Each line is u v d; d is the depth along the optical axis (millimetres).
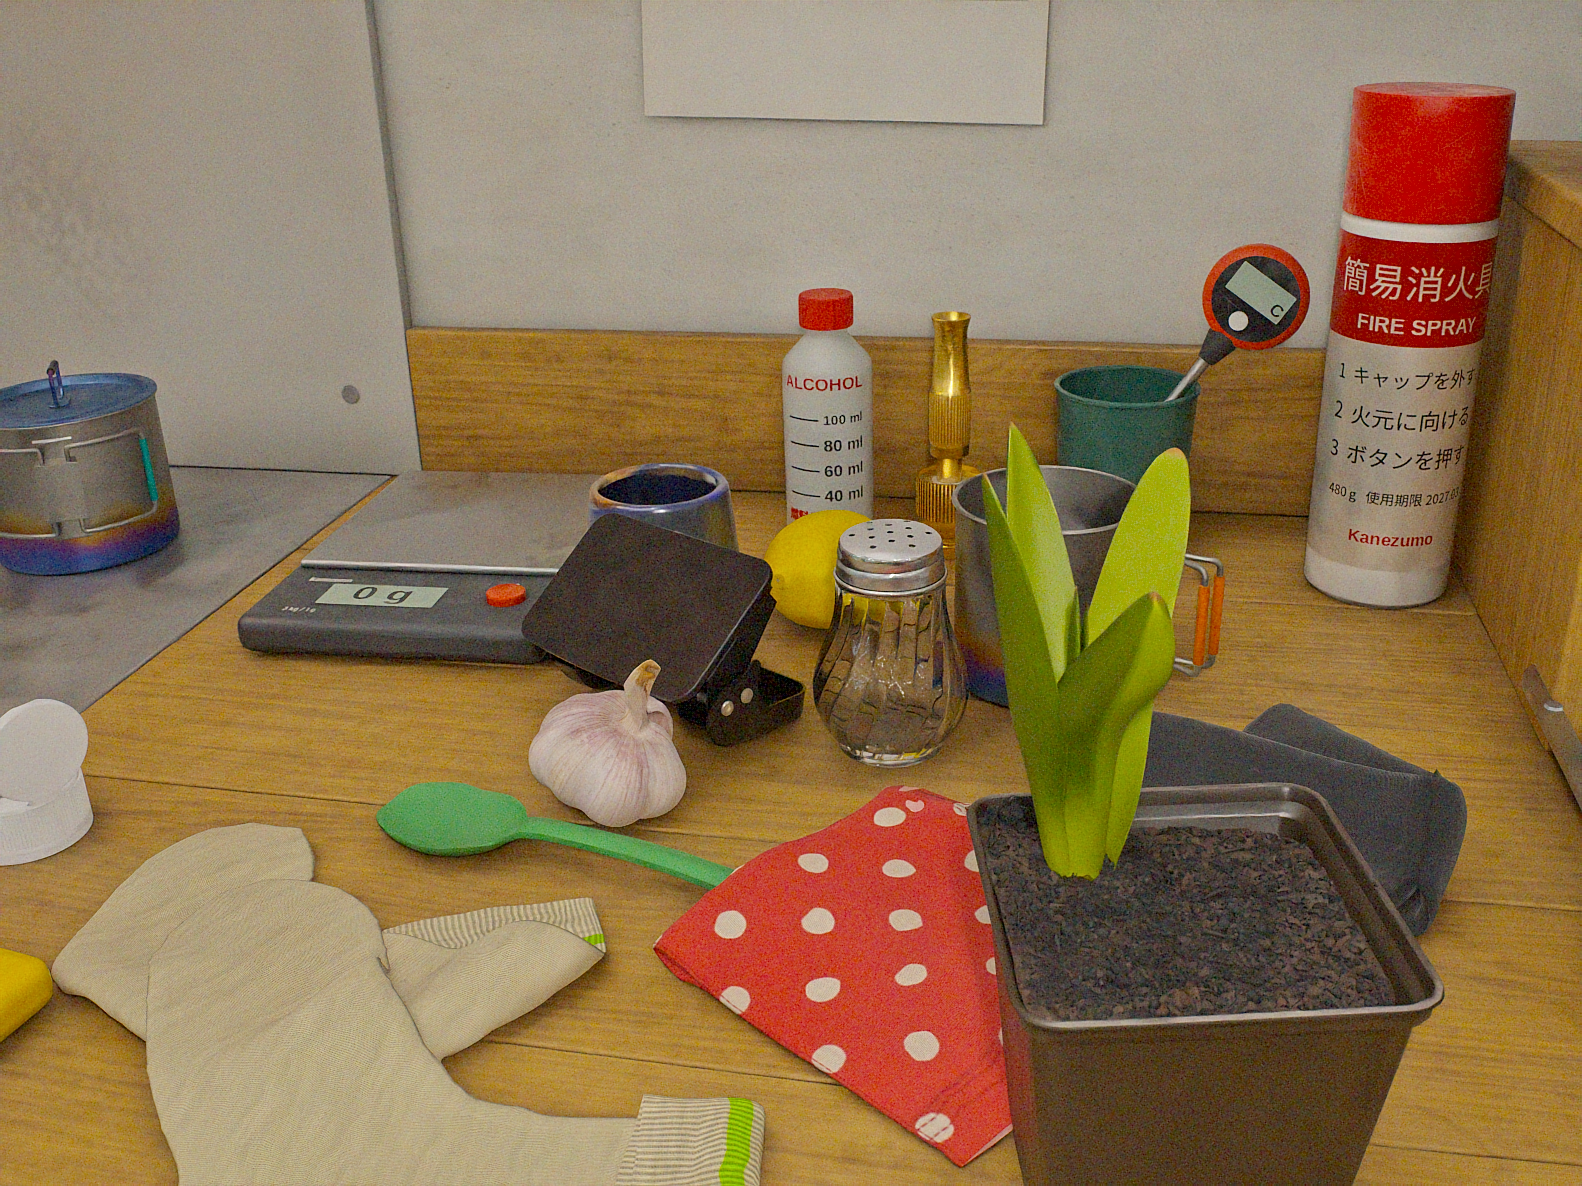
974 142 781
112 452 772
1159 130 760
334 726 622
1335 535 697
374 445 909
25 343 932
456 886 515
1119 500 637
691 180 819
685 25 784
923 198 798
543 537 742
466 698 642
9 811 525
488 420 885
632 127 814
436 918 492
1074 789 343
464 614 671
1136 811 380
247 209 866
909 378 823
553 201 840
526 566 708
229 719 630
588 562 621
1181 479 356
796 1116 409
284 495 887
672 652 566
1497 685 626
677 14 783
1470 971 456
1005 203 790
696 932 465
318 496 884
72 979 453
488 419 885
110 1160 398
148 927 489
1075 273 797
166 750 607
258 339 898
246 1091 403
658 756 536
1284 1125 319
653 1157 388
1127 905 348
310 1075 407
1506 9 706
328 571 722
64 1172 394
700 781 574
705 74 792
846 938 463
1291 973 324
